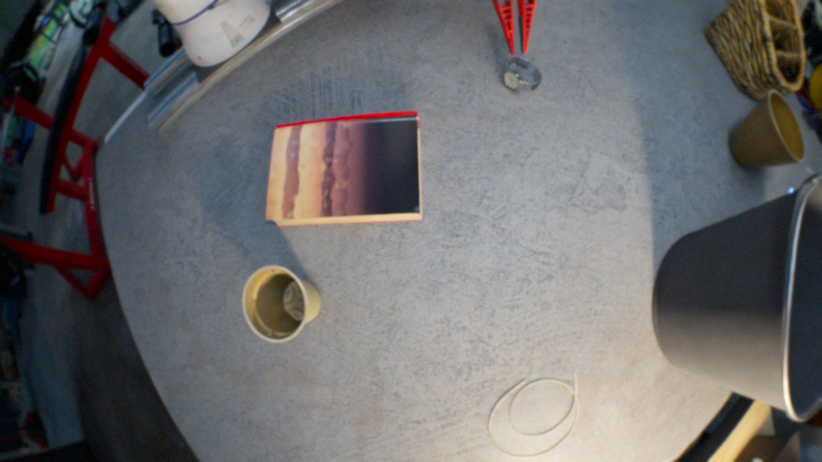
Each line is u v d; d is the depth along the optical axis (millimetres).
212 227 442
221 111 484
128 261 429
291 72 495
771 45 340
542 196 450
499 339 412
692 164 462
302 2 484
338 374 402
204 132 476
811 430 264
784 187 457
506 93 482
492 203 448
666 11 544
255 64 503
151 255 432
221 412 383
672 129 475
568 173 457
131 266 427
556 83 488
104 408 1083
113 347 1189
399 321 417
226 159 465
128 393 1134
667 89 493
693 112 484
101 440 1008
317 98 483
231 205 449
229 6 382
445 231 441
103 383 1127
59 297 1226
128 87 1558
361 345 411
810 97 808
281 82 492
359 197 411
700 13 555
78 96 771
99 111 1536
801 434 293
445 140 466
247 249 436
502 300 422
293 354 407
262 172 459
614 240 437
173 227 442
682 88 495
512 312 419
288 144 427
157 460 1048
